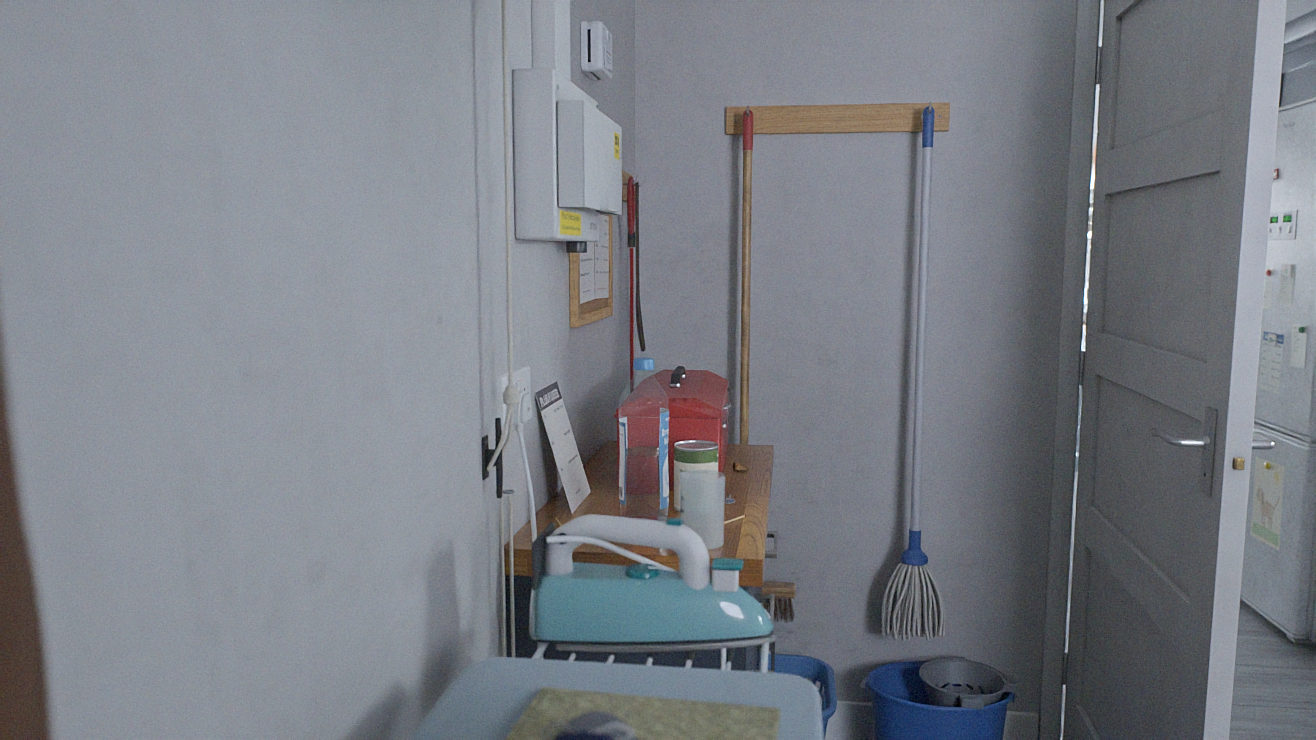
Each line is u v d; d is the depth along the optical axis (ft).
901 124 7.932
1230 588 5.235
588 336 6.526
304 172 2.698
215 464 2.303
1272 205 11.294
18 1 1.696
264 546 2.526
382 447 3.249
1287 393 10.877
